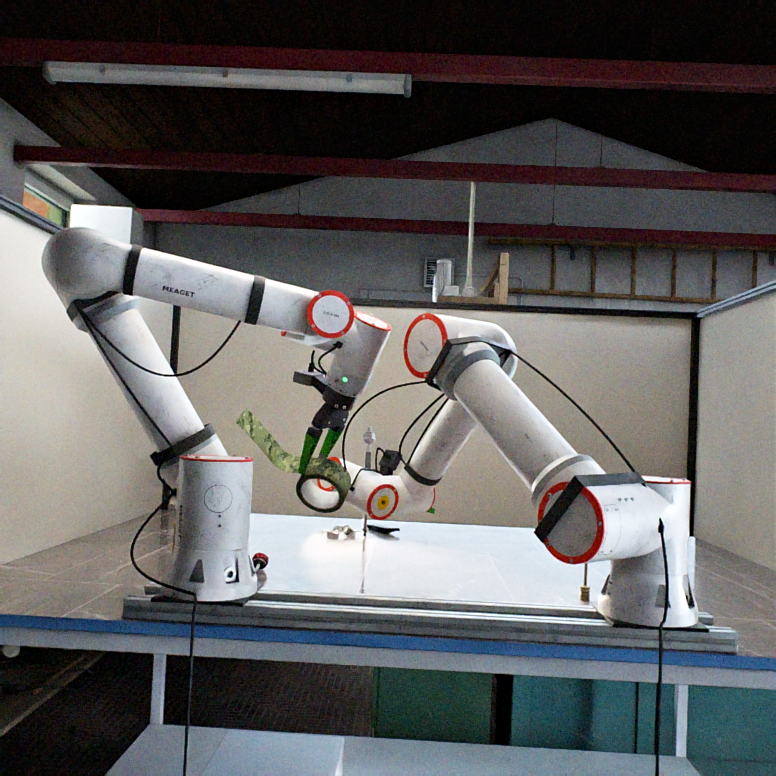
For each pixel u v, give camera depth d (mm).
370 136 4923
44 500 1666
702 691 2512
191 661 1094
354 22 3507
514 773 2167
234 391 2469
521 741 2510
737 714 2506
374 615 1149
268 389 2465
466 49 4065
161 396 1293
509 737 2515
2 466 1490
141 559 1620
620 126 5206
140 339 1290
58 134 3836
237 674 3539
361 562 1701
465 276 5405
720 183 3431
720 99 4450
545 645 1127
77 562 1558
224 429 2465
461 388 1285
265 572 1546
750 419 2011
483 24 3841
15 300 1510
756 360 1991
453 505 2429
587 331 2437
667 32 4007
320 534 2076
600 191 5410
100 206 4119
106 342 1275
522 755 2288
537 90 4881
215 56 2457
